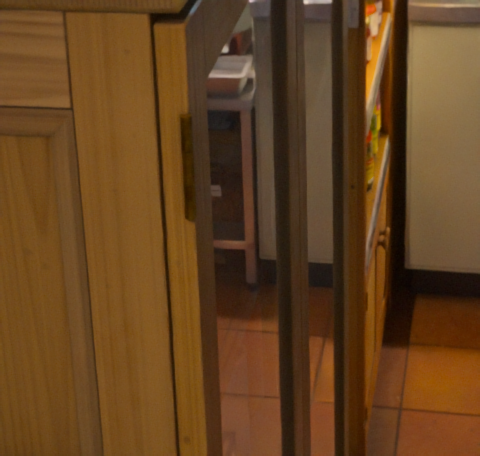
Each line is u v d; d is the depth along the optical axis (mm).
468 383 3818
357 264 3252
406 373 3877
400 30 4250
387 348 3999
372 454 3549
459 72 3882
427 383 3828
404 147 4685
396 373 3880
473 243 4083
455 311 4167
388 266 4098
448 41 3853
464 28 3828
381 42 3560
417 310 4183
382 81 3877
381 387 3821
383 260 3907
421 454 3538
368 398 3537
